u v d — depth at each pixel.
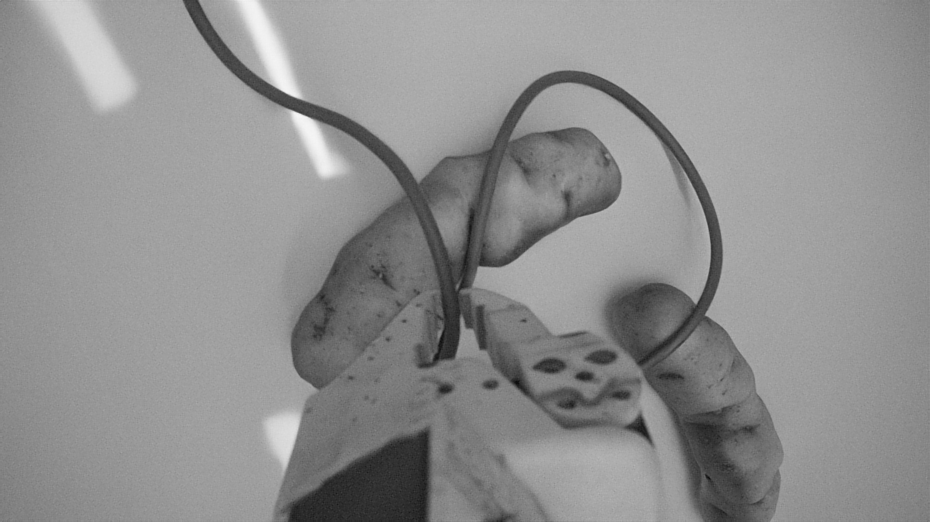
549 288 0.289
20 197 0.225
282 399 0.266
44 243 0.230
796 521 0.363
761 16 0.288
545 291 0.288
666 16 0.275
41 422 0.243
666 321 0.264
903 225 0.337
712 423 0.291
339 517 0.094
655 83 0.281
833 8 0.297
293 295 0.258
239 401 0.261
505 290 0.283
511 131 0.231
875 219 0.331
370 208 0.259
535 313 0.289
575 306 0.294
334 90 0.245
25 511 0.248
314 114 0.214
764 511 0.303
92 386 0.245
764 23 0.289
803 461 0.354
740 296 0.318
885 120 0.319
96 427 0.248
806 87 0.302
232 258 0.248
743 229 0.310
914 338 0.357
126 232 0.236
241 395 0.261
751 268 0.316
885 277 0.341
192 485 0.264
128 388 0.248
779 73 0.297
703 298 0.262
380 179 0.257
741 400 0.285
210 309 0.250
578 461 0.112
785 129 0.304
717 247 0.269
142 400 0.251
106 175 0.230
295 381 0.266
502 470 0.106
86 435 0.248
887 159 0.325
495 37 0.257
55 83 0.220
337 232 0.257
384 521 0.087
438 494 0.085
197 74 0.231
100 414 0.248
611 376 0.126
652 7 0.273
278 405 0.266
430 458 0.092
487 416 0.119
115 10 0.220
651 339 0.265
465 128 0.262
